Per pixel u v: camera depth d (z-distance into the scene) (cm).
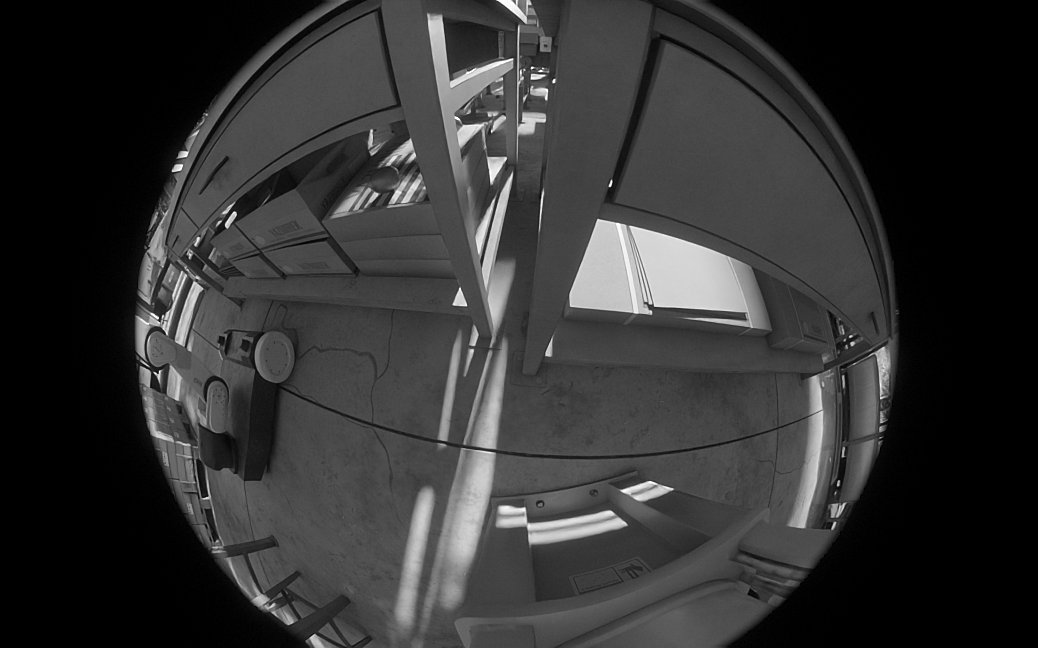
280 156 14.3
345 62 6.9
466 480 57.7
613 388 67.8
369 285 57.8
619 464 59.1
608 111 7.8
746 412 61.9
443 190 24.5
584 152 10.5
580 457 60.9
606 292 49.9
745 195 9.3
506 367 70.3
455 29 13.5
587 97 7.3
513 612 11.5
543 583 22.5
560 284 23.9
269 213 31.3
